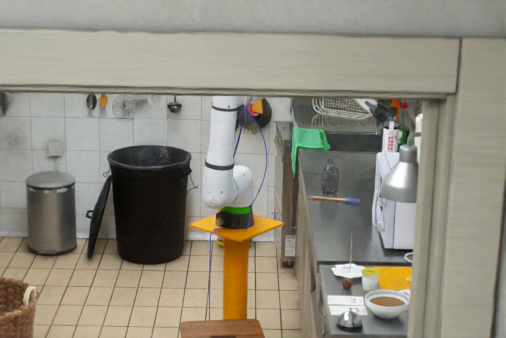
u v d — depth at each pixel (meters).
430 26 1.135
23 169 6.553
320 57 1.130
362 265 4.016
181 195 6.201
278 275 6.128
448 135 1.167
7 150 6.519
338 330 3.429
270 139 6.496
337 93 1.154
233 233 4.555
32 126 6.476
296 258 6.026
